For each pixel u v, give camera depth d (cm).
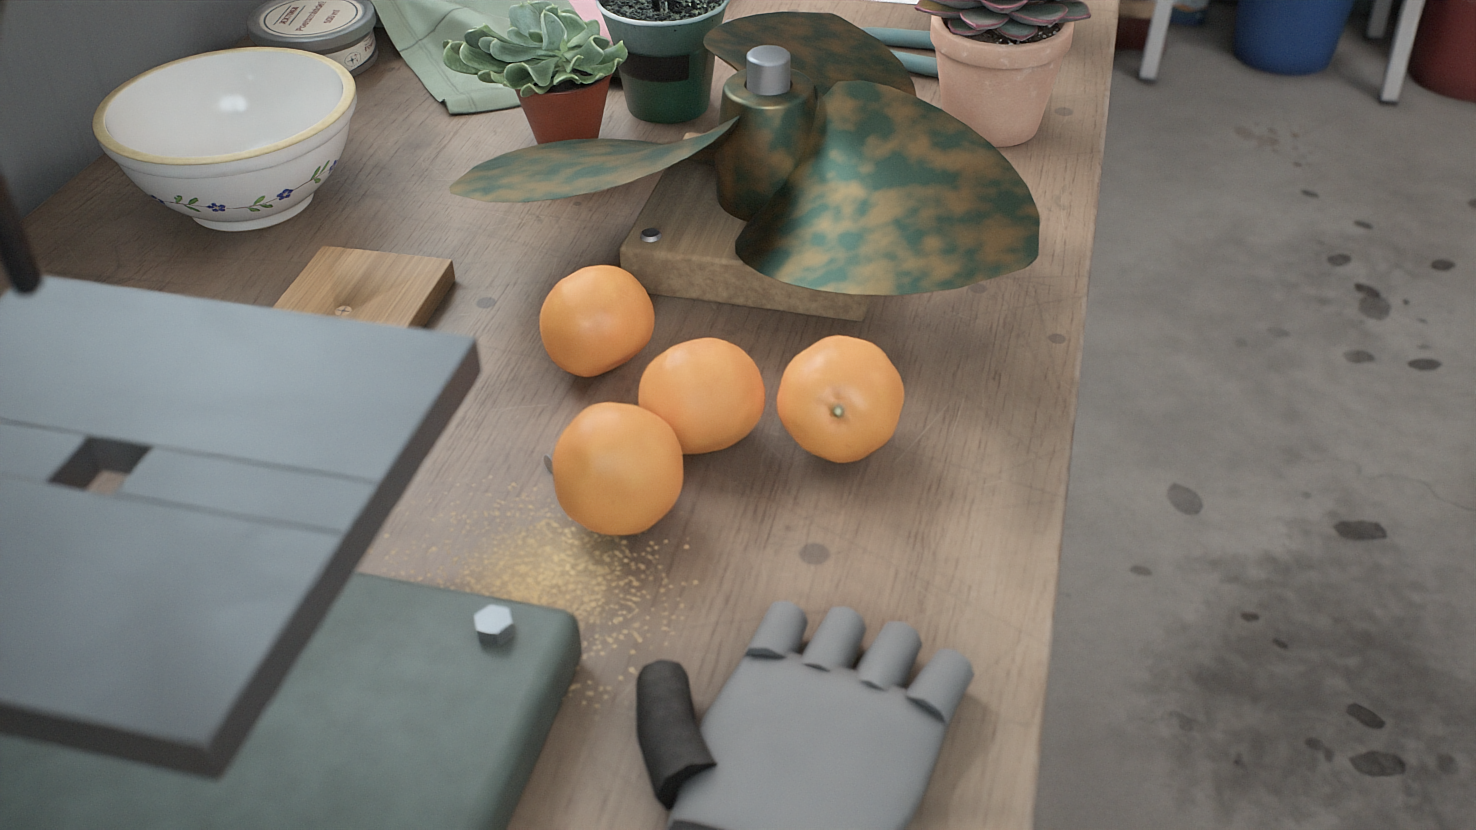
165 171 79.1
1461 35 282.7
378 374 44.9
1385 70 300.5
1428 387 216.5
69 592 37.7
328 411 43.5
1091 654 176.2
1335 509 195.8
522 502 66.7
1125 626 179.7
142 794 50.6
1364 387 216.7
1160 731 166.8
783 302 77.9
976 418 71.0
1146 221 255.0
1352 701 169.8
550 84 87.4
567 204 87.9
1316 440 207.2
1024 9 87.0
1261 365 221.4
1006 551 63.7
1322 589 184.1
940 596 61.6
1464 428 208.8
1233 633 178.5
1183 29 317.9
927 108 77.3
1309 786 160.5
